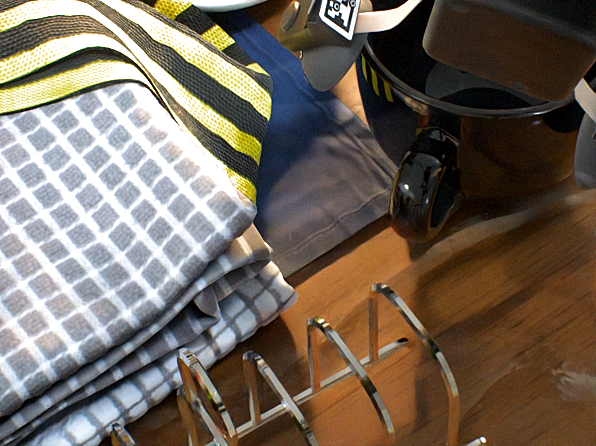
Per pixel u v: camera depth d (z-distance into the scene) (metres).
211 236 0.504
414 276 0.577
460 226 0.592
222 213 0.505
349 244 0.589
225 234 0.507
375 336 0.530
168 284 0.503
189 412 0.494
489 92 0.628
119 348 0.504
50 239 0.518
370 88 0.556
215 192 0.508
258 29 0.668
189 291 0.509
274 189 0.608
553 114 0.529
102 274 0.511
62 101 0.550
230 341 0.542
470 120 0.529
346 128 0.627
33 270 0.509
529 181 0.562
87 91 0.550
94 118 0.543
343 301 0.571
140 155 0.527
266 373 0.471
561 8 0.327
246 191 0.595
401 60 0.620
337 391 0.545
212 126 0.605
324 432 0.534
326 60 0.529
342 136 0.625
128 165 0.528
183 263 0.503
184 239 0.505
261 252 0.525
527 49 0.343
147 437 0.536
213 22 0.644
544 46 0.337
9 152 0.537
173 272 0.503
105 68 0.548
